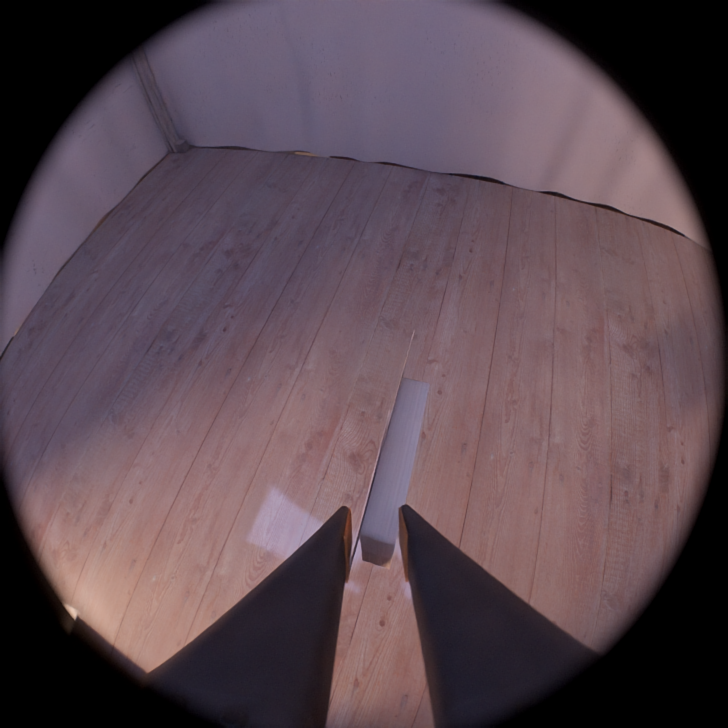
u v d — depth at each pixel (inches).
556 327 20.34
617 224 24.63
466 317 21.16
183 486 17.25
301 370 20.15
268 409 19.08
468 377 19.16
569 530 14.88
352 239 25.32
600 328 20.09
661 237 23.80
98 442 18.75
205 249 26.10
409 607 14.00
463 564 3.56
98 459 18.22
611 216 25.11
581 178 24.74
